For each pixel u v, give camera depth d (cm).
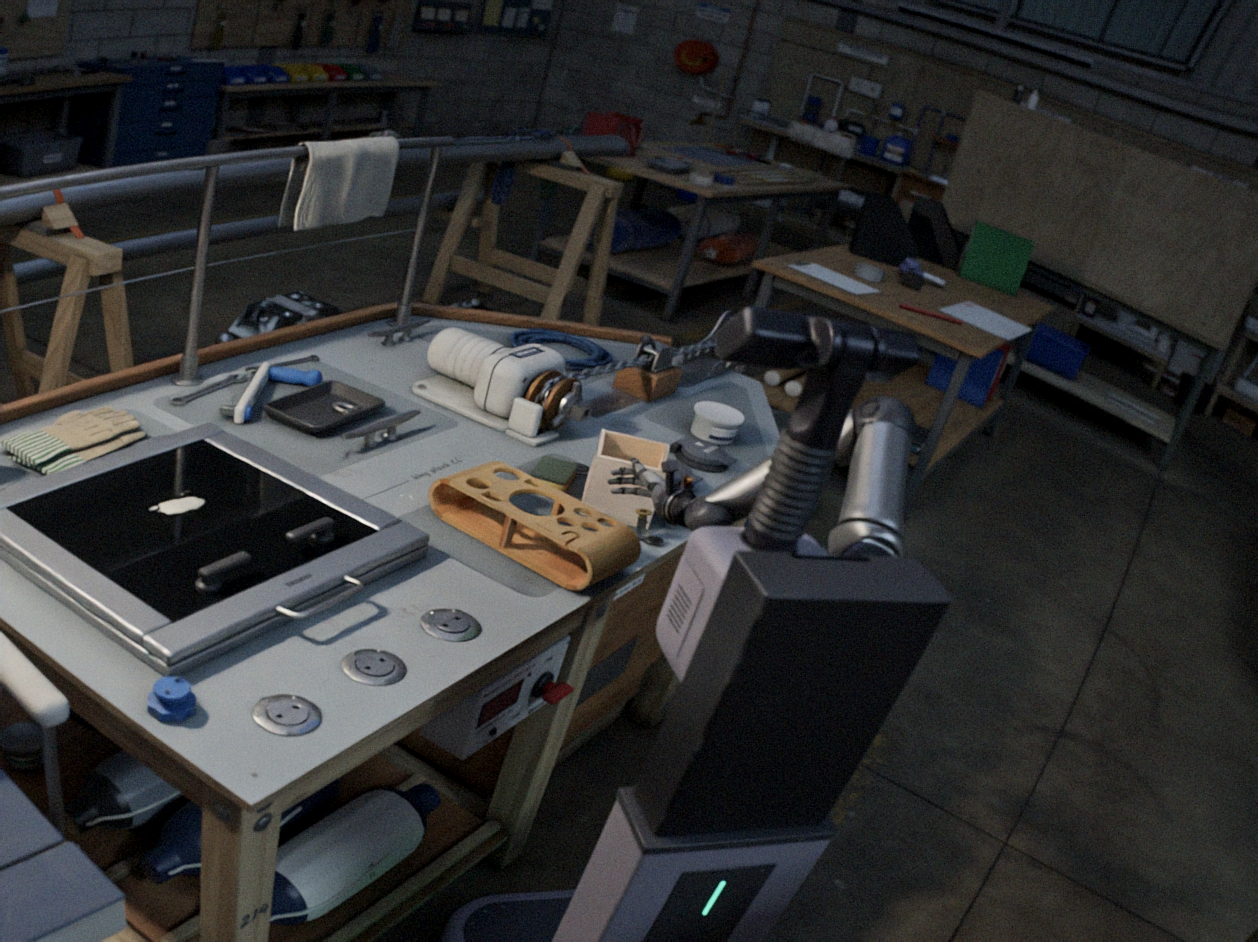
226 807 134.0
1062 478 480.2
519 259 509.9
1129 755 298.2
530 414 216.6
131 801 197.9
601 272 484.8
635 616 231.3
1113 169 472.9
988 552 394.3
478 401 224.3
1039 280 709.7
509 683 177.7
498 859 227.5
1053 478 477.1
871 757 279.4
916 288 408.3
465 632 163.0
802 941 222.9
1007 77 690.1
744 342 112.7
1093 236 498.5
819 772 128.3
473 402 229.5
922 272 422.5
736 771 124.7
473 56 844.7
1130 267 492.9
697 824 130.0
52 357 287.4
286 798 140.9
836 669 116.7
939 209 454.8
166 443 188.1
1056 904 240.3
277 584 158.4
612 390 250.9
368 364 241.1
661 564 226.4
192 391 217.0
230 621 149.4
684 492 166.4
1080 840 261.9
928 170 765.7
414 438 213.6
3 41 524.2
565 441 223.5
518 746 209.8
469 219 494.6
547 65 924.4
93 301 459.3
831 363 111.0
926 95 733.5
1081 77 649.3
